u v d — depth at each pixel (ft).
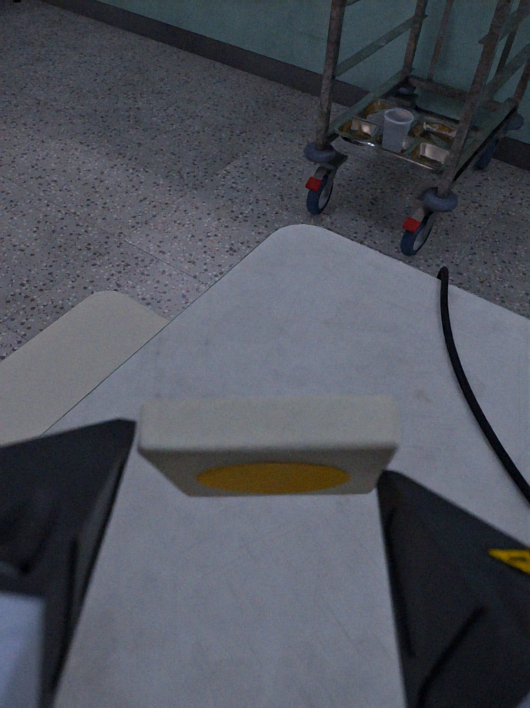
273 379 1.334
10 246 4.910
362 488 0.483
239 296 1.514
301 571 1.042
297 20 6.579
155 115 6.536
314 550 1.069
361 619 0.991
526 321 1.496
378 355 1.396
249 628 0.975
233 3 6.925
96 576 1.021
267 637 0.966
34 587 0.200
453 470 1.194
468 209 5.552
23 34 7.926
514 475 1.170
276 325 1.449
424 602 0.311
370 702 0.909
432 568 0.310
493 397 1.325
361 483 0.463
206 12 7.230
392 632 0.979
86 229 5.105
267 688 0.916
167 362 1.355
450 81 6.002
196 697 0.904
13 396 2.338
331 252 1.650
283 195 5.578
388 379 1.348
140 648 0.947
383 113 5.092
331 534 1.091
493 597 0.266
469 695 0.255
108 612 0.982
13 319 4.347
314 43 6.635
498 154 6.148
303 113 6.709
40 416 2.279
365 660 0.949
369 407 0.368
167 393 1.295
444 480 1.177
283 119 6.593
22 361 2.461
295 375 1.345
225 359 1.368
